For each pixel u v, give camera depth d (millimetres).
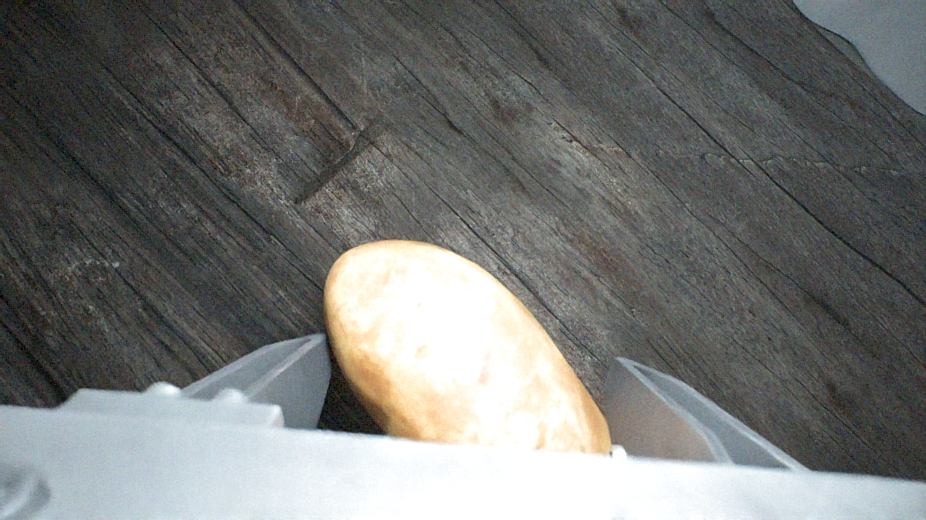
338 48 485
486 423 78
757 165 476
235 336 425
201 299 430
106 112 463
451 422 79
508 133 473
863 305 451
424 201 456
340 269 92
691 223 461
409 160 464
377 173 460
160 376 416
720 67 496
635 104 484
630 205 463
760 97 491
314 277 438
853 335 445
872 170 479
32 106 461
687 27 504
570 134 475
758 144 480
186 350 421
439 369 78
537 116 478
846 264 459
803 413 429
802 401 431
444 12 498
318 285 437
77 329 421
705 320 443
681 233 459
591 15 503
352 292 86
